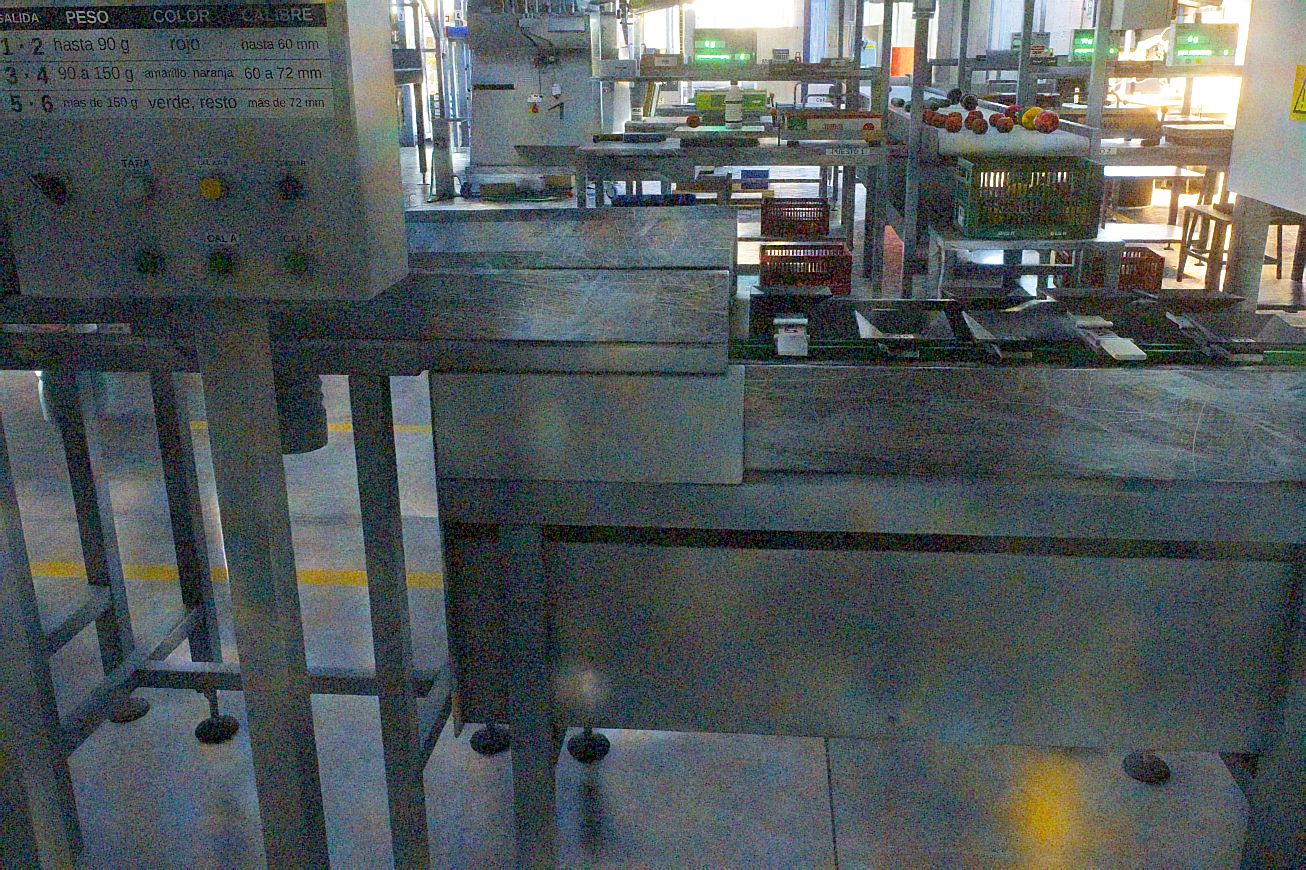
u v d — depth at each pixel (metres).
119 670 1.874
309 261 1.196
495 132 10.155
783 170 12.080
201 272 1.219
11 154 1.198
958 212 3.940
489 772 2.071
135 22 1.146
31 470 3.594
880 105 5.400
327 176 1.177
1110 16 4.045
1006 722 1.544
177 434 2.003
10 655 1.480
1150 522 1.403
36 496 3.382
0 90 1.178
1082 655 1.505
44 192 1.179
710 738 2.167
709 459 1.426
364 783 2.044
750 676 1.556
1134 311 1.782
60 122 1.183
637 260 1.417
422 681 1.838
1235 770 1.621
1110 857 1.840
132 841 1.899
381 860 1.849
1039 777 2.043
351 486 3.437
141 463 3.646
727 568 1.510
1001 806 1.966
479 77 10.204
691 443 1.422
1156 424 1.420
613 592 1.535
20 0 1.149
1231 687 1.501
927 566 1.486
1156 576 1.464
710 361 1.388
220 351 1.298
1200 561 1.453
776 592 1.515
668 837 1.897
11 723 1.487
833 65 6.934
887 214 5.550
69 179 1.199
